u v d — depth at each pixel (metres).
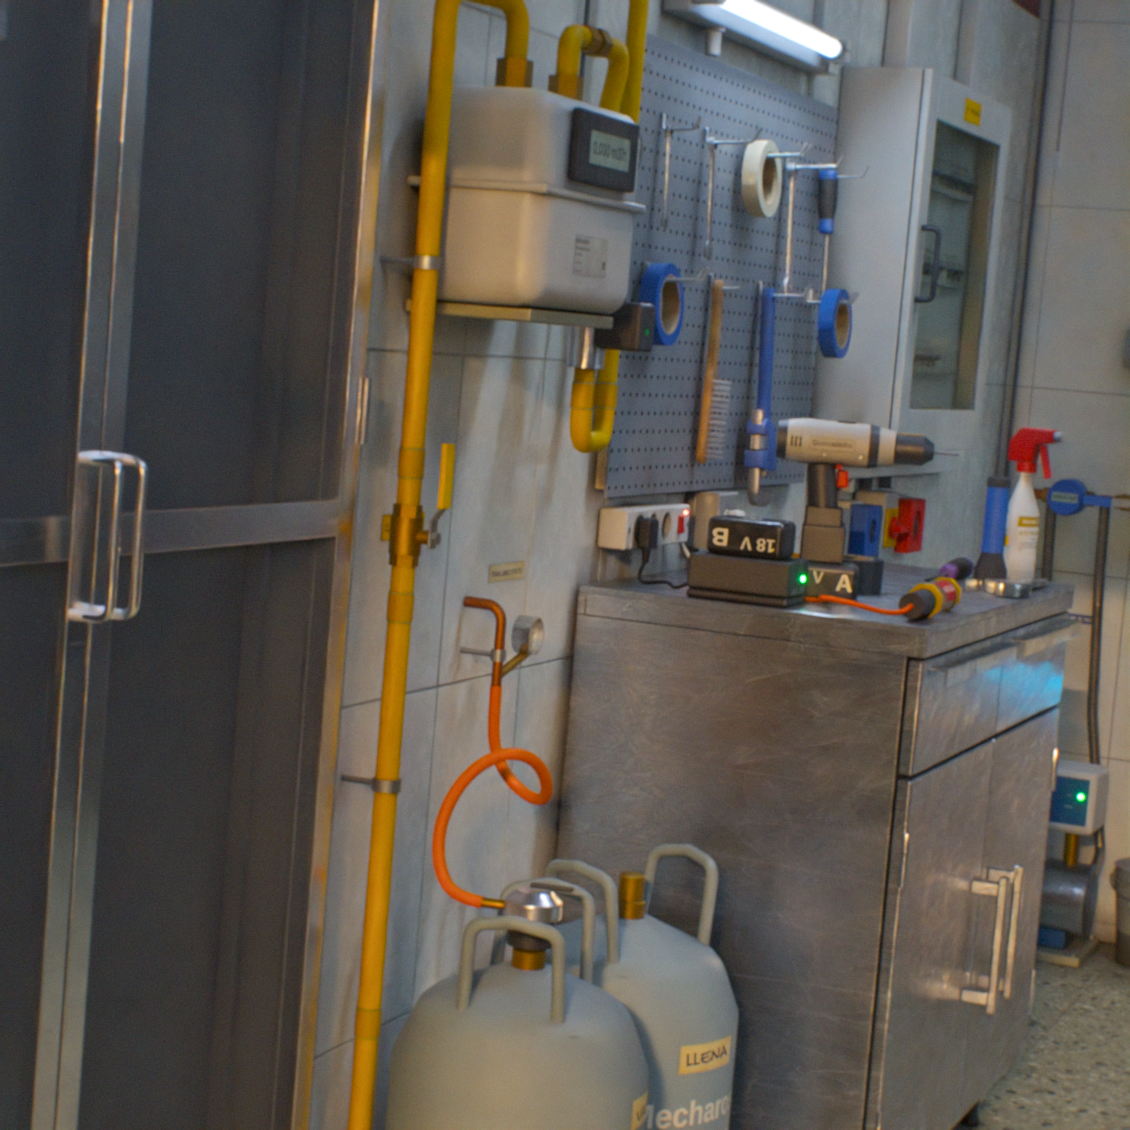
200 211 2.590
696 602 3.381
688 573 3.395
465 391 3.052
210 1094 2.624
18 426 2.178
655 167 3.473
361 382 2.737
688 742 3.396
